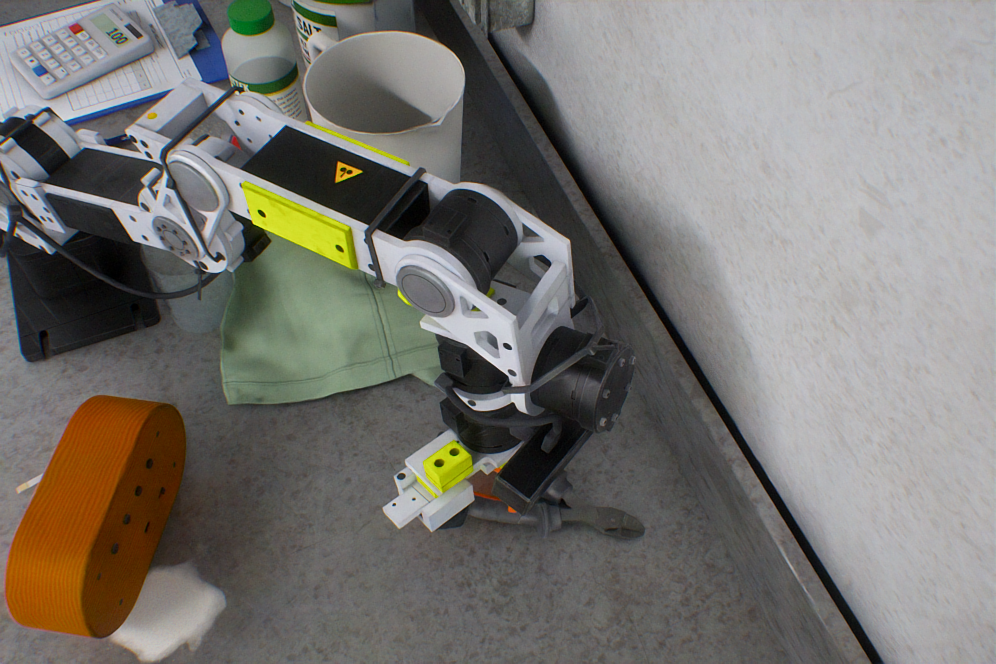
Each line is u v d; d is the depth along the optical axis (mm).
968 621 543
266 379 870
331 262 912
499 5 890
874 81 485
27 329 895
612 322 880
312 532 786
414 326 889
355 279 910
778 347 658
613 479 819
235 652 727
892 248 510
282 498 805
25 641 730
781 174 591
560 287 610
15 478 813
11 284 927
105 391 867
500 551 778
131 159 783
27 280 931
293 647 729
